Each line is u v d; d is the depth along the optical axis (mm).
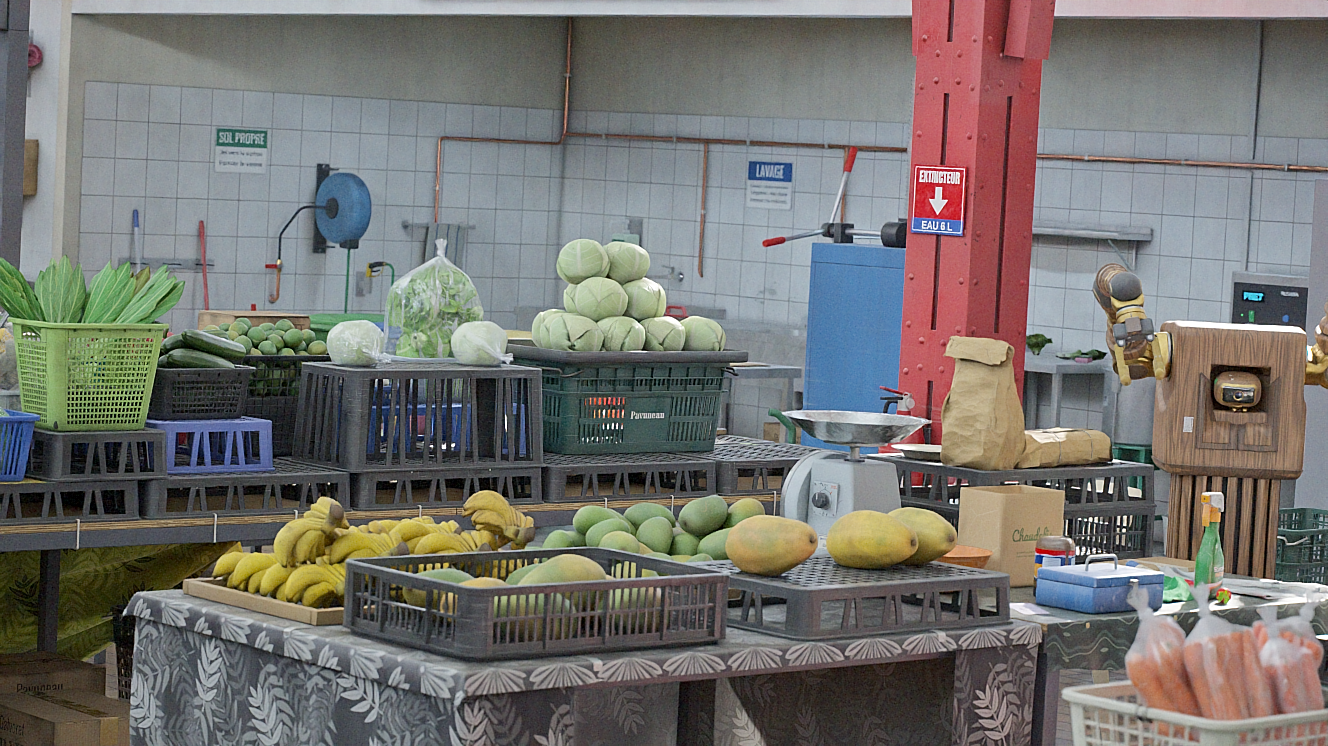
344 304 18610
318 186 18410
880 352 13257
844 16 13088
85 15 17354
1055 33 16681
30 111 17606
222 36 17930
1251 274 15450
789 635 6083
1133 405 15694
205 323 13204
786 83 18153
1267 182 15675
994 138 10941
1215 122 15915
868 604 6620
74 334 7539
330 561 6113
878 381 13266
